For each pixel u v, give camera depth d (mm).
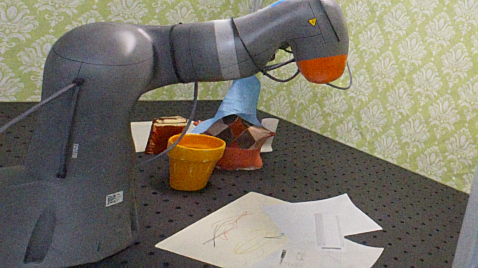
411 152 1842
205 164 1161
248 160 1403
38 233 755
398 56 1913
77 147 766
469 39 1777
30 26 1487
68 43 749
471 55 1767
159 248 884
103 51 762
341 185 1473
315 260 979
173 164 1138
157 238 916
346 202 1336
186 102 2030
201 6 2028
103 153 795
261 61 924
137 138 1439
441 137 1790
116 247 831
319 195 1345
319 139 1969
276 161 1548
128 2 1745
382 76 1938
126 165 848
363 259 1035
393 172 1755
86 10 1622
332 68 985
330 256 1012
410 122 1857
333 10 967
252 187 1282
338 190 1423
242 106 1332
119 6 1719
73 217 775
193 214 1048
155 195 1094
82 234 782
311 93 2100
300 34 939
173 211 1039
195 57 862
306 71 977
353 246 1084
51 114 741
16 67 1479
